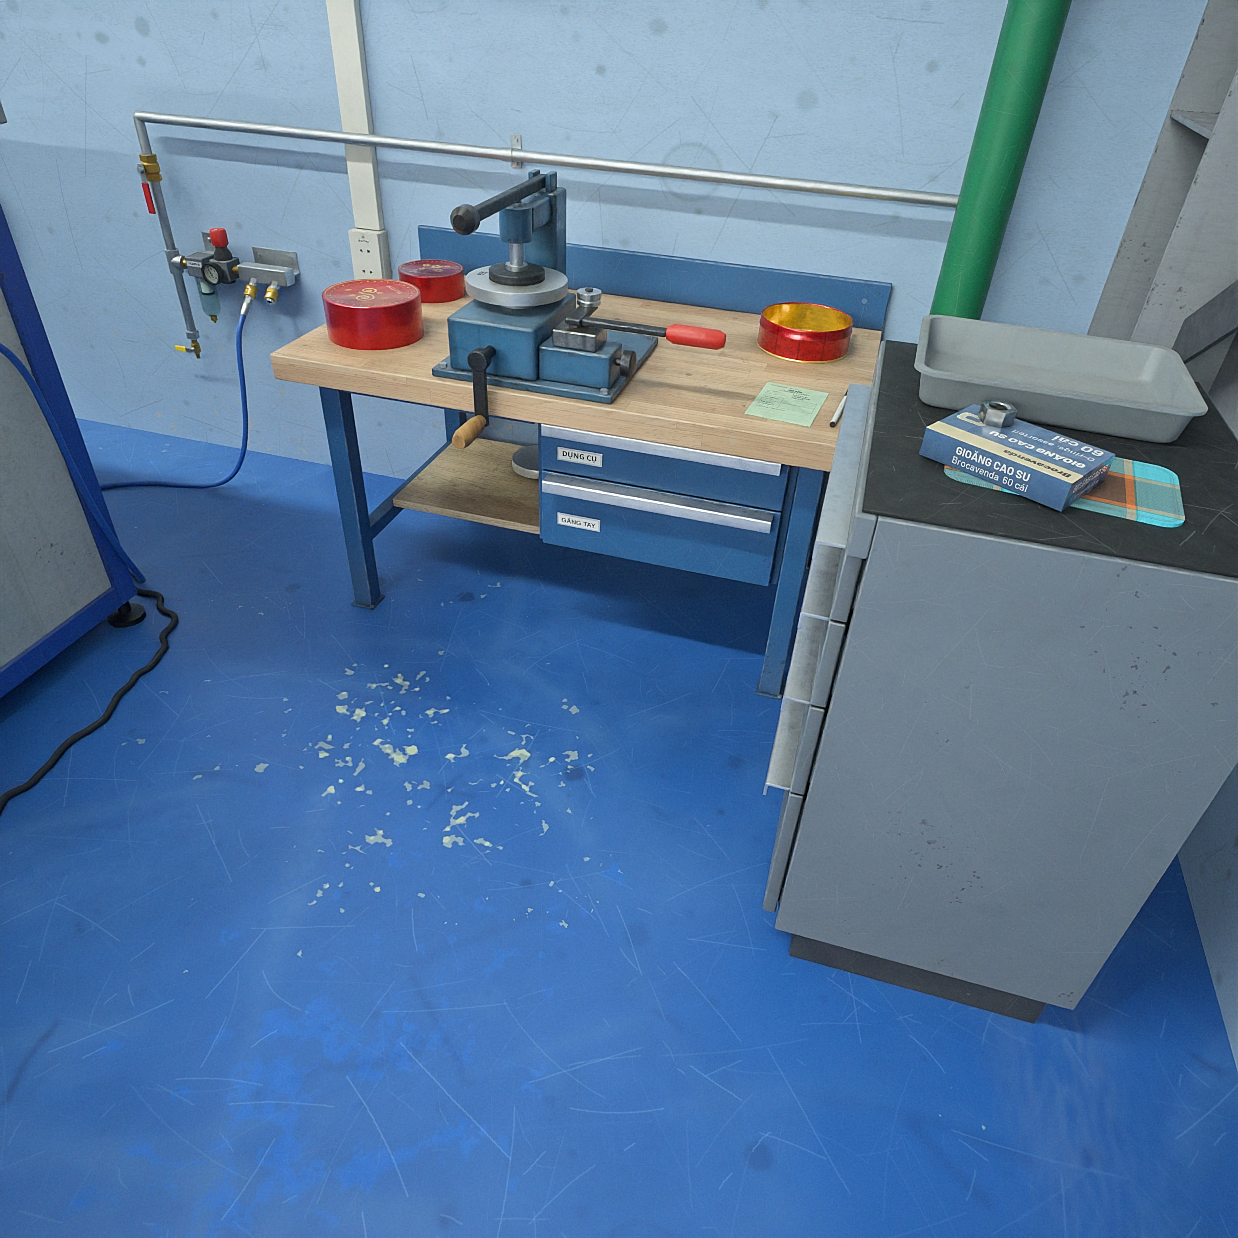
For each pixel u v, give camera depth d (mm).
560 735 1562
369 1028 1122
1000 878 1006
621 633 1809
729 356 1581
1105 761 875
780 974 1209
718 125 1626
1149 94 1426
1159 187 1483
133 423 2449
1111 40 1402
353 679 1657
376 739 1534
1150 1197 1006
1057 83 1452
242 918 1240
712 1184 996
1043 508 816
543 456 1511
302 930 1229
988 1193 1001
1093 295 1612
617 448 1429
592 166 1676
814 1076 1099
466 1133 1027
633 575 1983
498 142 1752
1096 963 1040
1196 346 1261
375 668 1685
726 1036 1135
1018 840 966
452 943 1224
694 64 1581
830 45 1509
